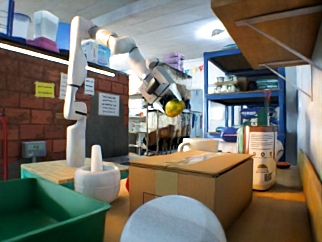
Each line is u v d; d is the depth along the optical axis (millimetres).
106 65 3082
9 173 1926
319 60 485
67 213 387
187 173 369
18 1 3109
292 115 2107
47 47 2228
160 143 3422
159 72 817
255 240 352
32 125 2129
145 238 200
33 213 441
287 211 472
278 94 1887
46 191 441
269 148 635
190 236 193
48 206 431
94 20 3750
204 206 230
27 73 2077
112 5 3345
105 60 3064
